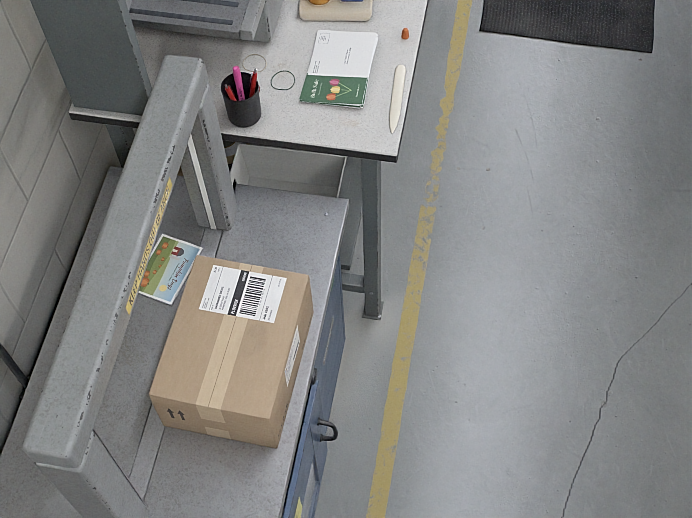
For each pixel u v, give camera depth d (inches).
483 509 104.36
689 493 104.66
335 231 87.04
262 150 113.47
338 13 92.91
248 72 90.41
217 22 84.64
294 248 86.26
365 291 111.09
